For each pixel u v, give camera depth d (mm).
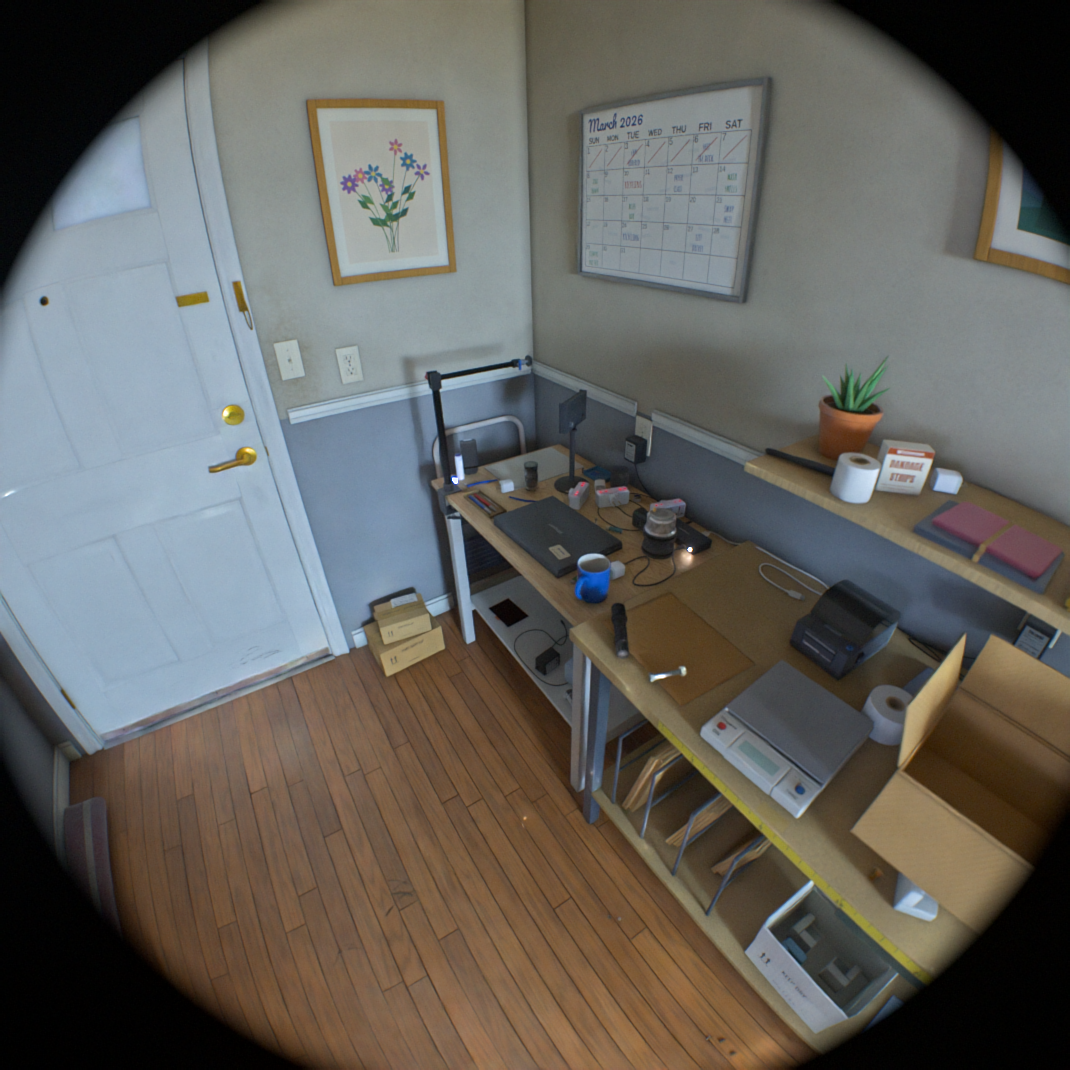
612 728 1558
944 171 739
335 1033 1032
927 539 725
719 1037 1029
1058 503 758
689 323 1327
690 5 982
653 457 1608
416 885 1364
